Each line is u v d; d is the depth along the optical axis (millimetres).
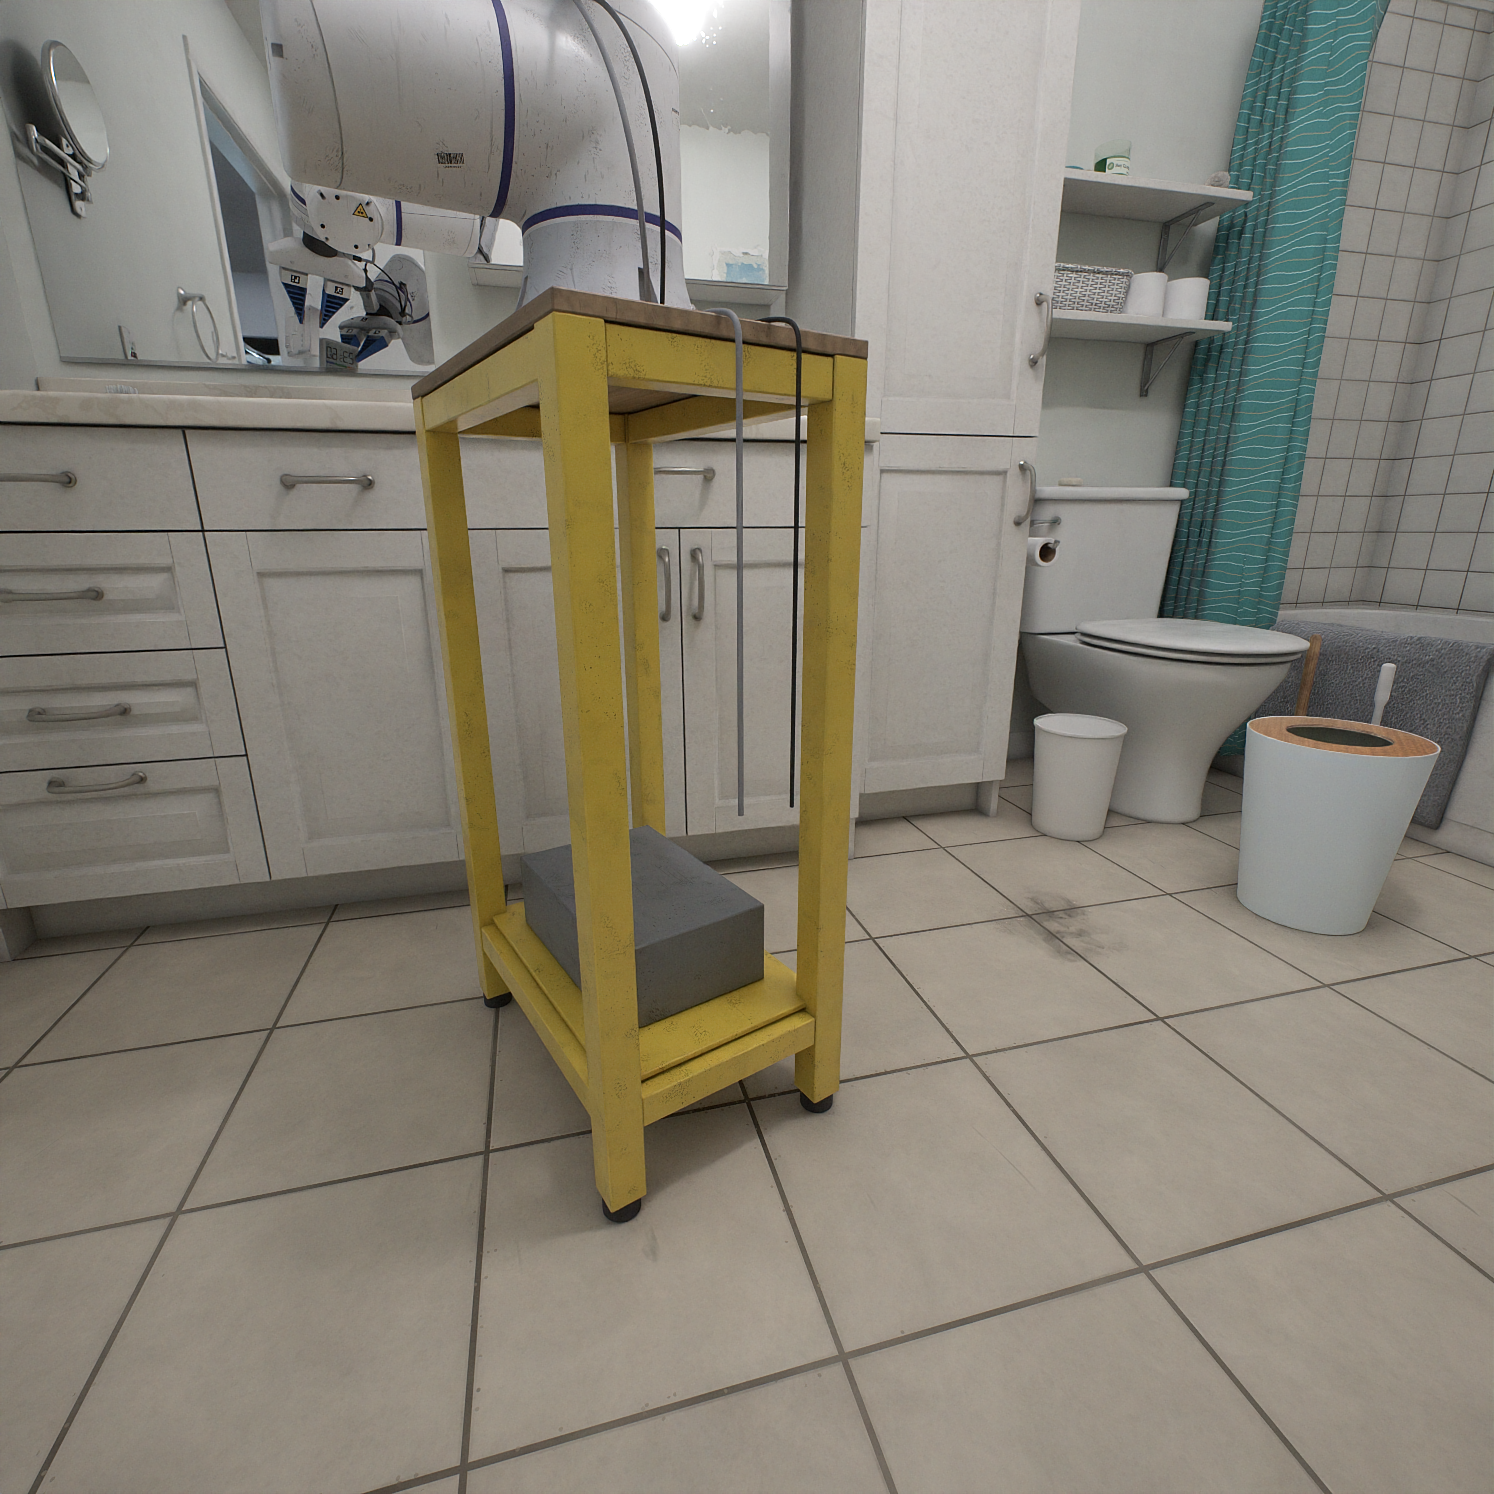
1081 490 1834
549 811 1372
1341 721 1361
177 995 1131
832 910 824
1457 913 1347
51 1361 635
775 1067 974
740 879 1491
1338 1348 639
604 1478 555
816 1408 598
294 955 1235
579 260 684
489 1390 612
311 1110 906
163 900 1323
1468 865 1535
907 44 1301
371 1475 557
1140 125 1849
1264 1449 570
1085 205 1814
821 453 697
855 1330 656
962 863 1556
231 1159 837
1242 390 1891
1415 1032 1034
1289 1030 1039
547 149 652
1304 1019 1062
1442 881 1467
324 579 1179
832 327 1496
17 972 1192
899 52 1300
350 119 587
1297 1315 666
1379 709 1613
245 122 1419
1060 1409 596
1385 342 2196
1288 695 1890
